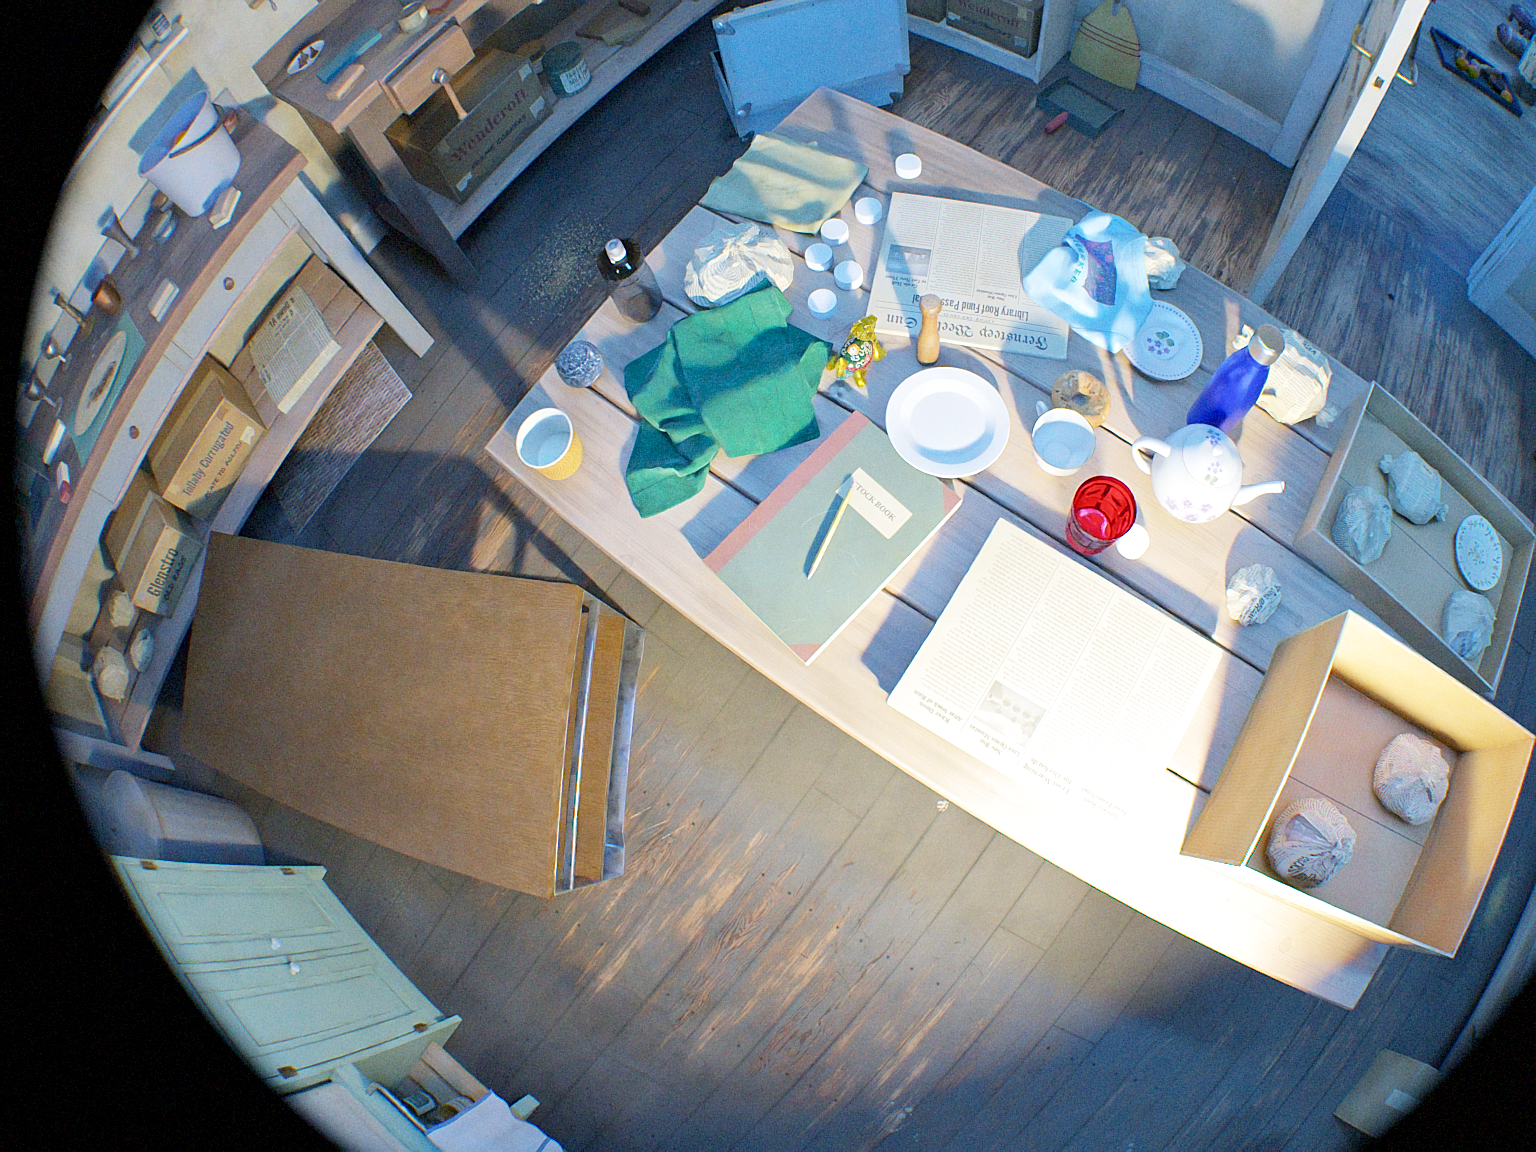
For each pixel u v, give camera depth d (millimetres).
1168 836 859
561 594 1387
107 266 1284
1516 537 924
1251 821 706
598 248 2236
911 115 2373
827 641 961
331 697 1319
